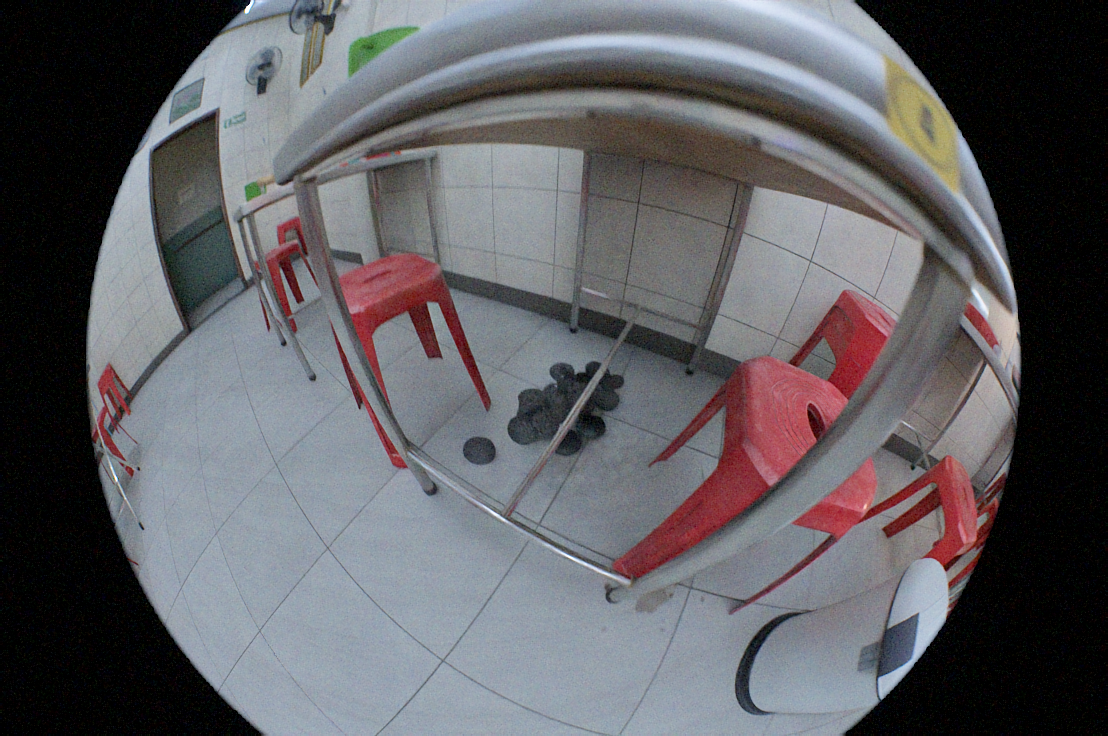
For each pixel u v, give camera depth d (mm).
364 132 109
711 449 777
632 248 935
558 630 421
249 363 956
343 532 519
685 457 760
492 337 1165
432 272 585
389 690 246
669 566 249
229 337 1134
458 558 531
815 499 100
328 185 1555
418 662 323
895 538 356
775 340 830
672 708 246
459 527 589
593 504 656
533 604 465
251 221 474
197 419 615
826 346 717
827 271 602
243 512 444
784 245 652
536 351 1106
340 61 785
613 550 564
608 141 317
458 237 1277
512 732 219
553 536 591
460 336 715
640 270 967
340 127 93
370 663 286
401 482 660
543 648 388
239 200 1298
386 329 1194
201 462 482
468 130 205
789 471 124
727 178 602
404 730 167
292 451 661
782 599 394
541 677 335
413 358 1047
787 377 360
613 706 273
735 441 301
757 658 270
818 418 305
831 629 161
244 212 424
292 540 453
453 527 588
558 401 831
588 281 1097
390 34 110
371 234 1510
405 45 54
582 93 69
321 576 412
